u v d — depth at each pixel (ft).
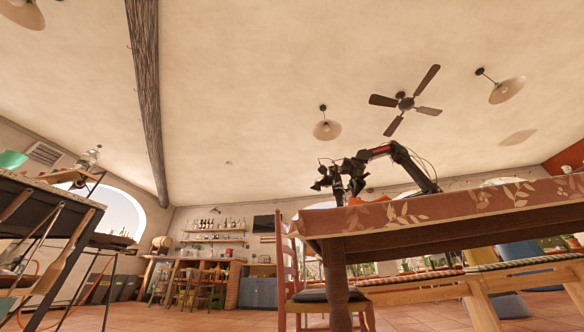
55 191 2.283
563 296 5.250
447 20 4.386
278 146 9.071
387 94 6.584
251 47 5.063
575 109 6.993
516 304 4.262
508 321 4.028
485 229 1.609
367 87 6.344
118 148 8.592
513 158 10.636
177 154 9.263
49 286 2.002
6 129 6.414
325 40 4.969
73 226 2.475
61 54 4.623
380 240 1.796
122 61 5.014
